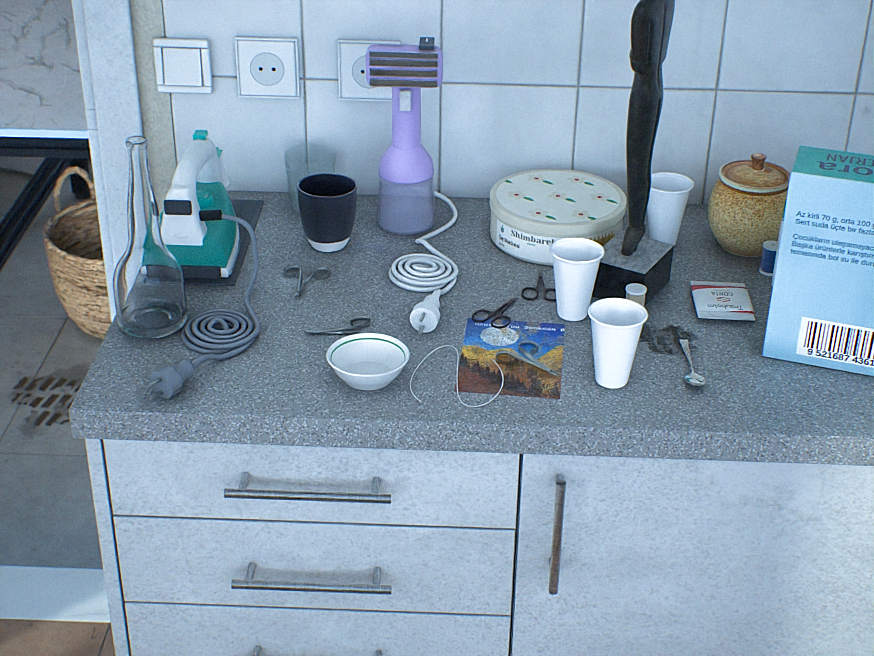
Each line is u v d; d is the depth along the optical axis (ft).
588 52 6.495
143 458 5.444
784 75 6.514
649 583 5.664
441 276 6.059
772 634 5.777
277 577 5.728
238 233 6.335
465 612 5.784
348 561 5.669
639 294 5.756
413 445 5.199
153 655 5.981
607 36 6.452
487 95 6.624
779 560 5.575
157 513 5.581
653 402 5.283
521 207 6.295
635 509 5.473
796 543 5.527
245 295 5.841
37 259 12.624
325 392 5.312
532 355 5.571
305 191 6.337
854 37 6.408
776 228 6.224
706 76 6.532
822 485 5.377
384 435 5.181
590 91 6.592
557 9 6.396
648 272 5.856
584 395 5.320
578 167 6.795
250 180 6.903
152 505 5.562
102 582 8.768
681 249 6.423
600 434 5.139
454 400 5.276
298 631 5.876
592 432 5.136
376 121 6.715
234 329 5.635
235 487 5.498
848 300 5.344
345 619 5.831
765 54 6.466
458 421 5.151
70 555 8.995
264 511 5.554
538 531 5.550
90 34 6.505
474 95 6.626
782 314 5.466
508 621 5.800
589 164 6.784
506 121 6.687
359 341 5.483
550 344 5.649
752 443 5.132
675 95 6.586
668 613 5.741
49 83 9.742
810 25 6.387
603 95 6.600
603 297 5.977
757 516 5.466
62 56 10.243
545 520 5.520
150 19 6.500
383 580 5.713
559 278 5.716
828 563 5.572
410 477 5.438
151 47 6.570
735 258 6.350
